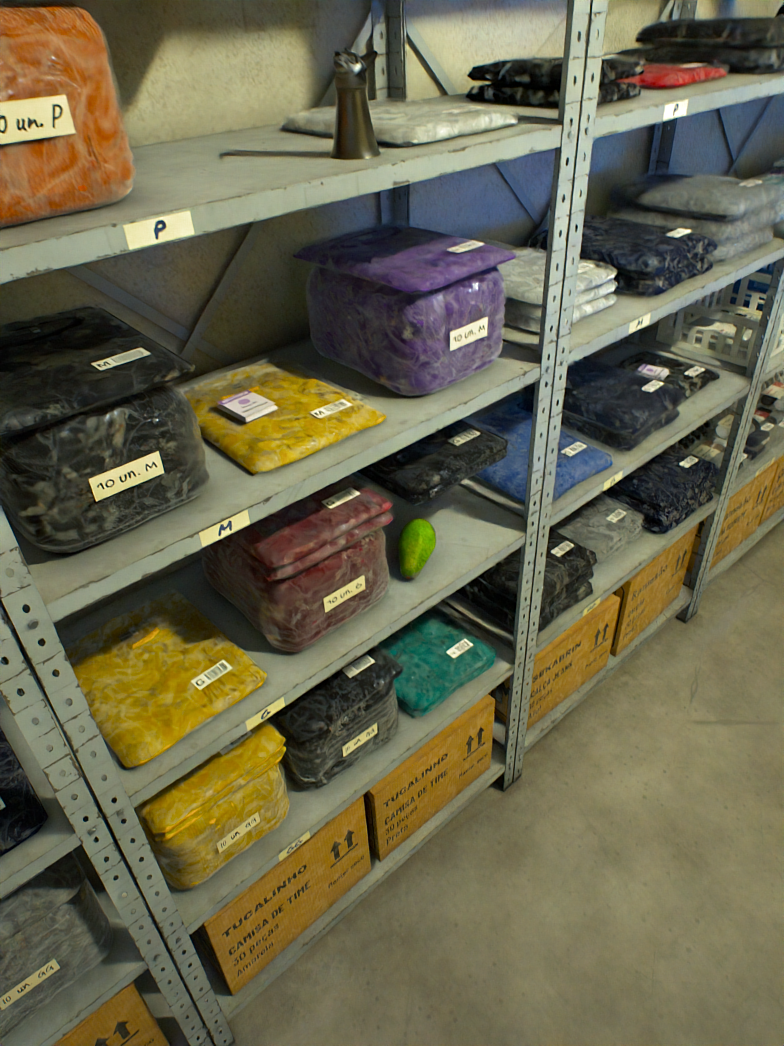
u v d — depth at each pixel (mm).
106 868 1026
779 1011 1519
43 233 650
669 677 2254
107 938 1170
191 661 1173
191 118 1076
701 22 1474
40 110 629
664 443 1707
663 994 1553
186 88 1053
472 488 1577
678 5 1713
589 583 1854
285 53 1130
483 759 1829
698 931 1652
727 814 1879
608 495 2083
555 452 1380
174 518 908
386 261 1096
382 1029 1523
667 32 1491
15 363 841
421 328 1064
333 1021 1539
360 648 1222
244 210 749
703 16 1794
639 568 1941
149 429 833
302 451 1004
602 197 1828
